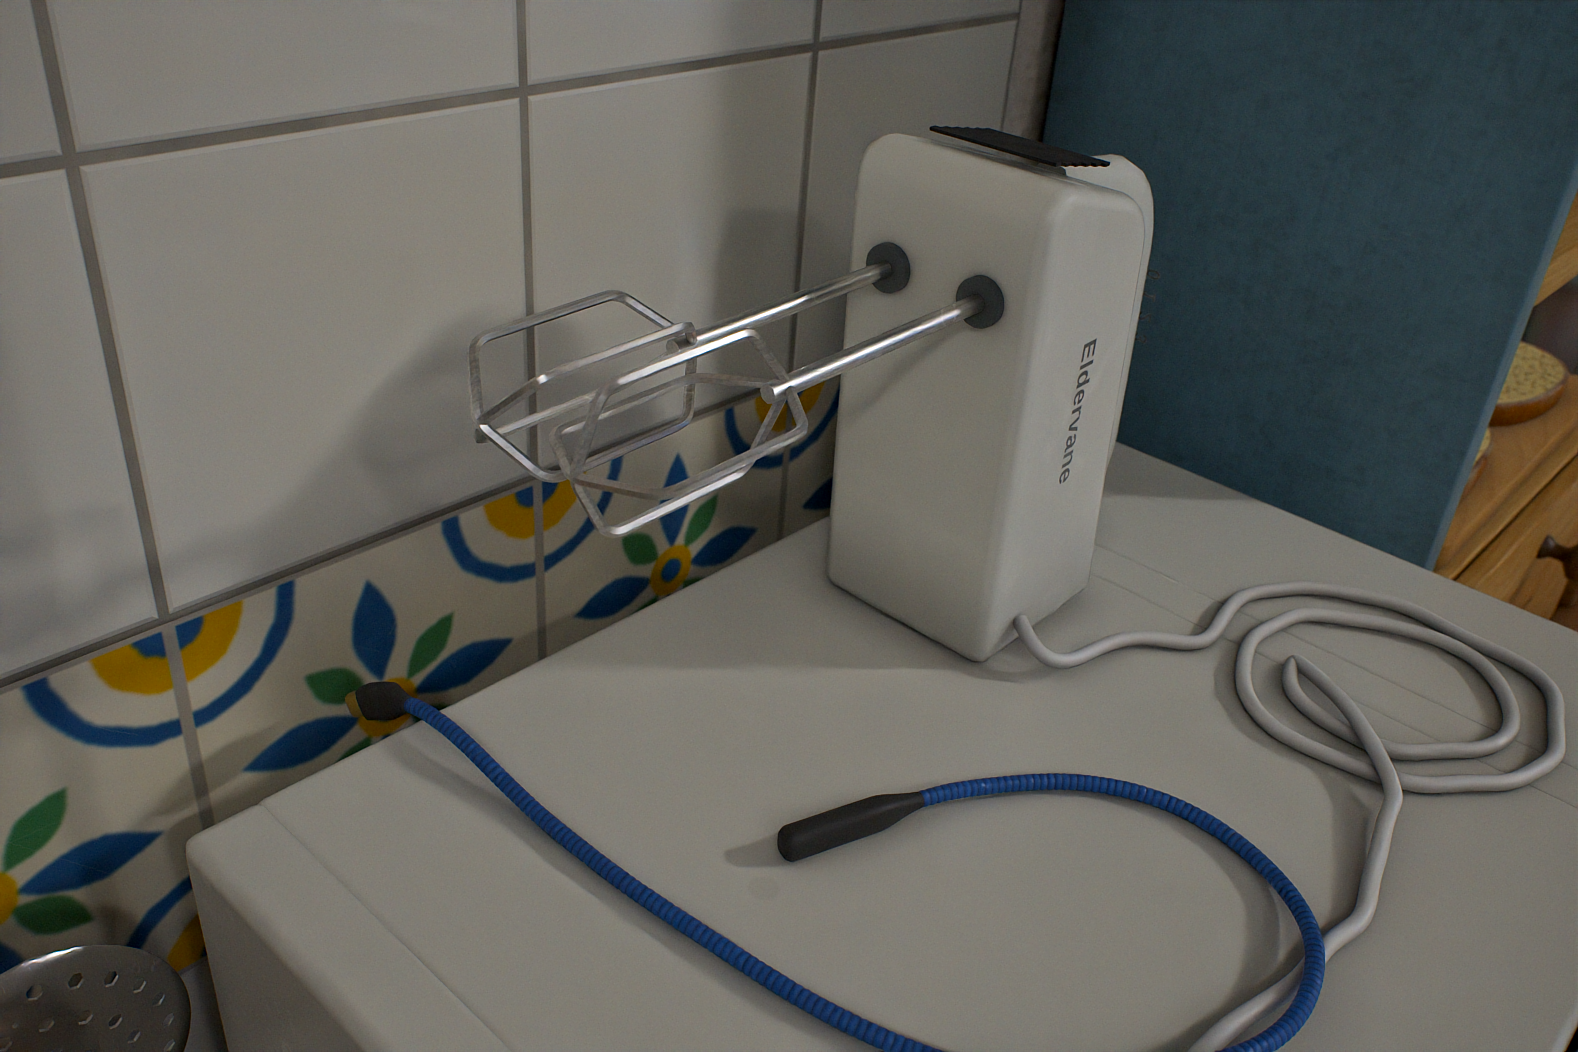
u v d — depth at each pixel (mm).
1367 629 538
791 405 360
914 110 621
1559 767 471
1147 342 704
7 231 354
